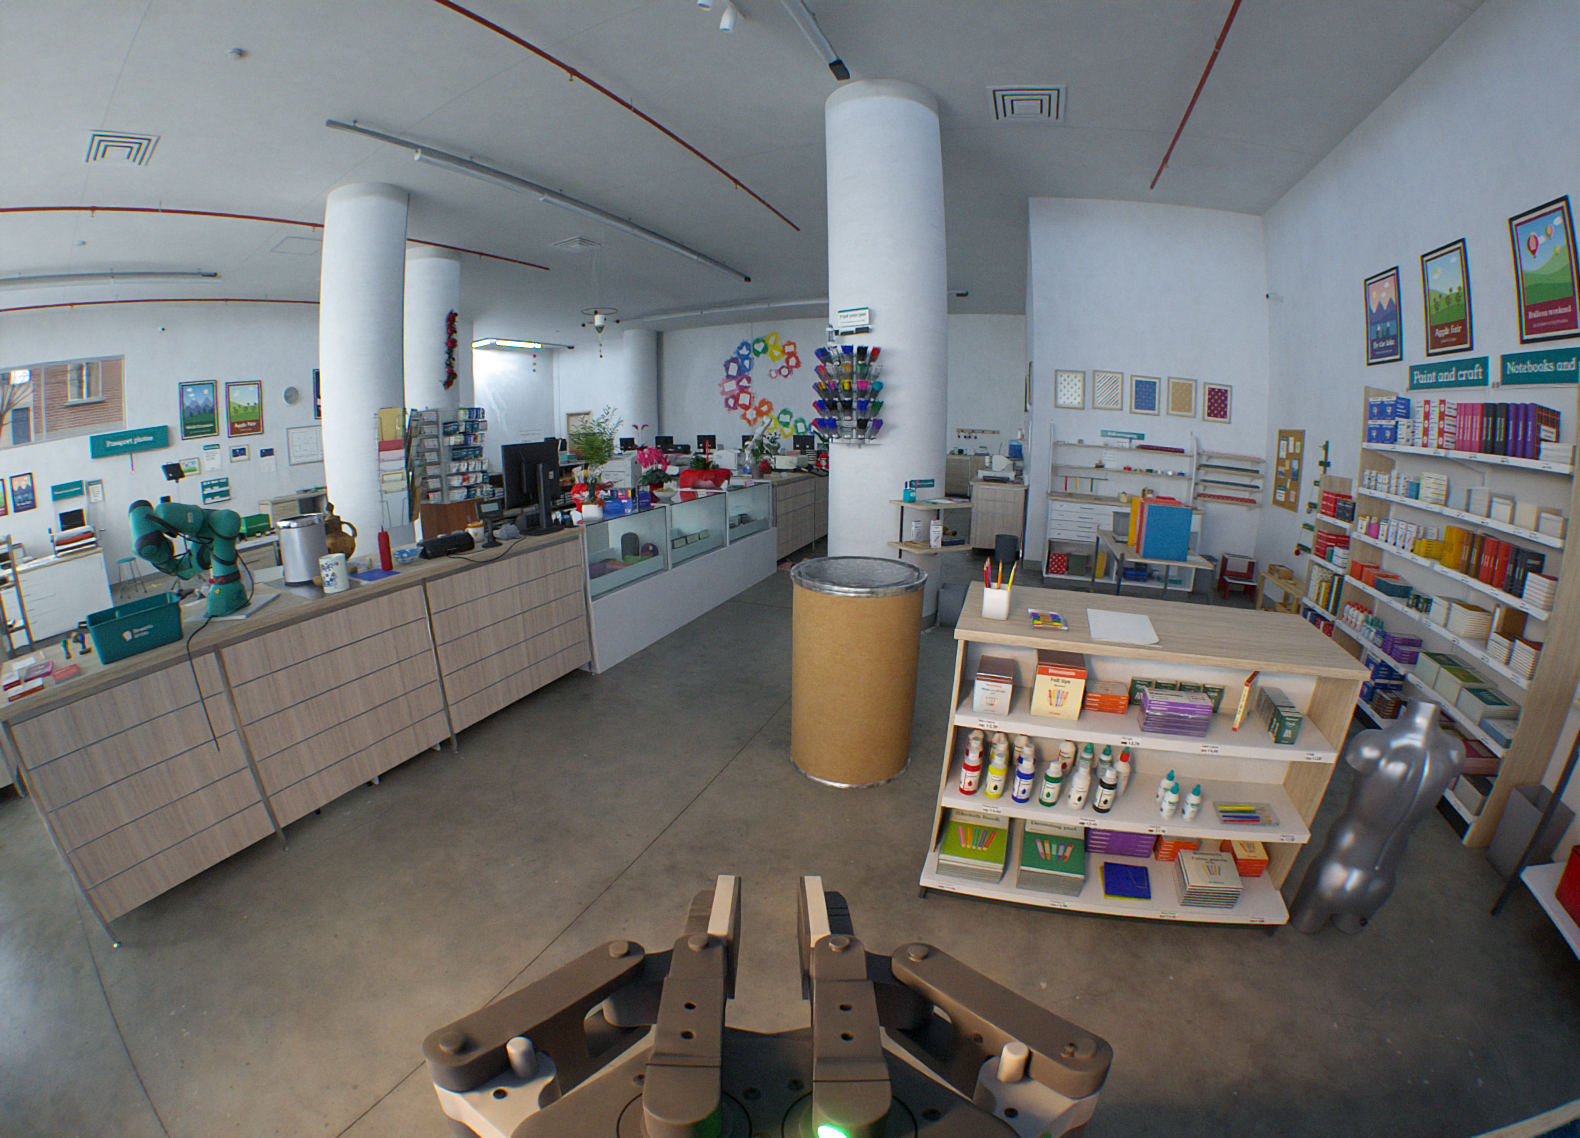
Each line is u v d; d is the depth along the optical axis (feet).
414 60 8.103
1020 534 21.649
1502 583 4.263
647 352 48.250
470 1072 0.240
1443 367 6.064
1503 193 3.173
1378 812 3.425
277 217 13.540
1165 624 5.229
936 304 12.483
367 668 6.976
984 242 22.840
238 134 8.199
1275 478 14.850
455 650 8.467
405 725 7.598
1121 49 7.767
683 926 5.452
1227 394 15.908
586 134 13.230
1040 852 5.401
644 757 8.781
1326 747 4.017
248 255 15.732
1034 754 5.634
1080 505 17.339
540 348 53.460
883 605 7.323
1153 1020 3.672
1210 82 7.806
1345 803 5.815
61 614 10.946
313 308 25.696
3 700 2.500
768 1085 0.255
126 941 3.264
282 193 12.072
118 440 16.617
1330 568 9.713
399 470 16.226
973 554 22.828
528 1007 0.305
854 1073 0.237
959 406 41.372
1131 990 4.077
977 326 39.344
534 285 29.758
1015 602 6.092
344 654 6.624
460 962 4.613
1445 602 5.558
